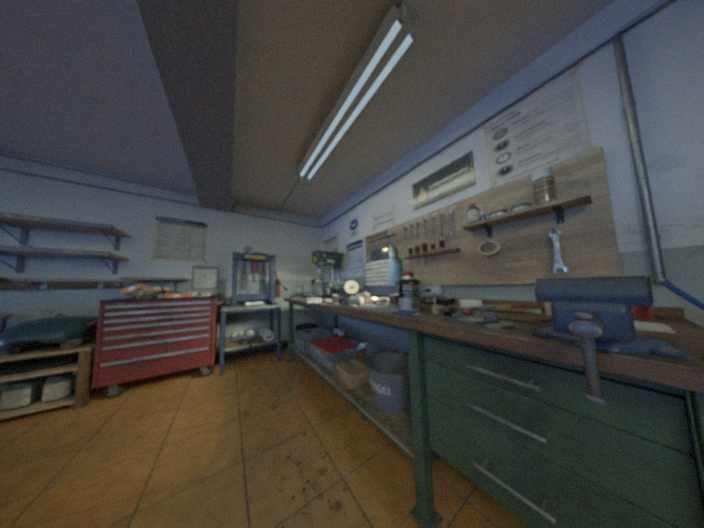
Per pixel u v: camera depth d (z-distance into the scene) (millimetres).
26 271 1420
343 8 716
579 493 365
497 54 867
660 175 623
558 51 828
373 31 782
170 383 1545
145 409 1214
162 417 1135
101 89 989
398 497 684
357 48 837
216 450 897
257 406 1225
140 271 1763
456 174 1189
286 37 796
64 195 1552
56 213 1521
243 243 2282
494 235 986
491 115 1011
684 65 595
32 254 1374
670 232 607
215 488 726
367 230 1948
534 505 388
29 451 909
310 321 2687
